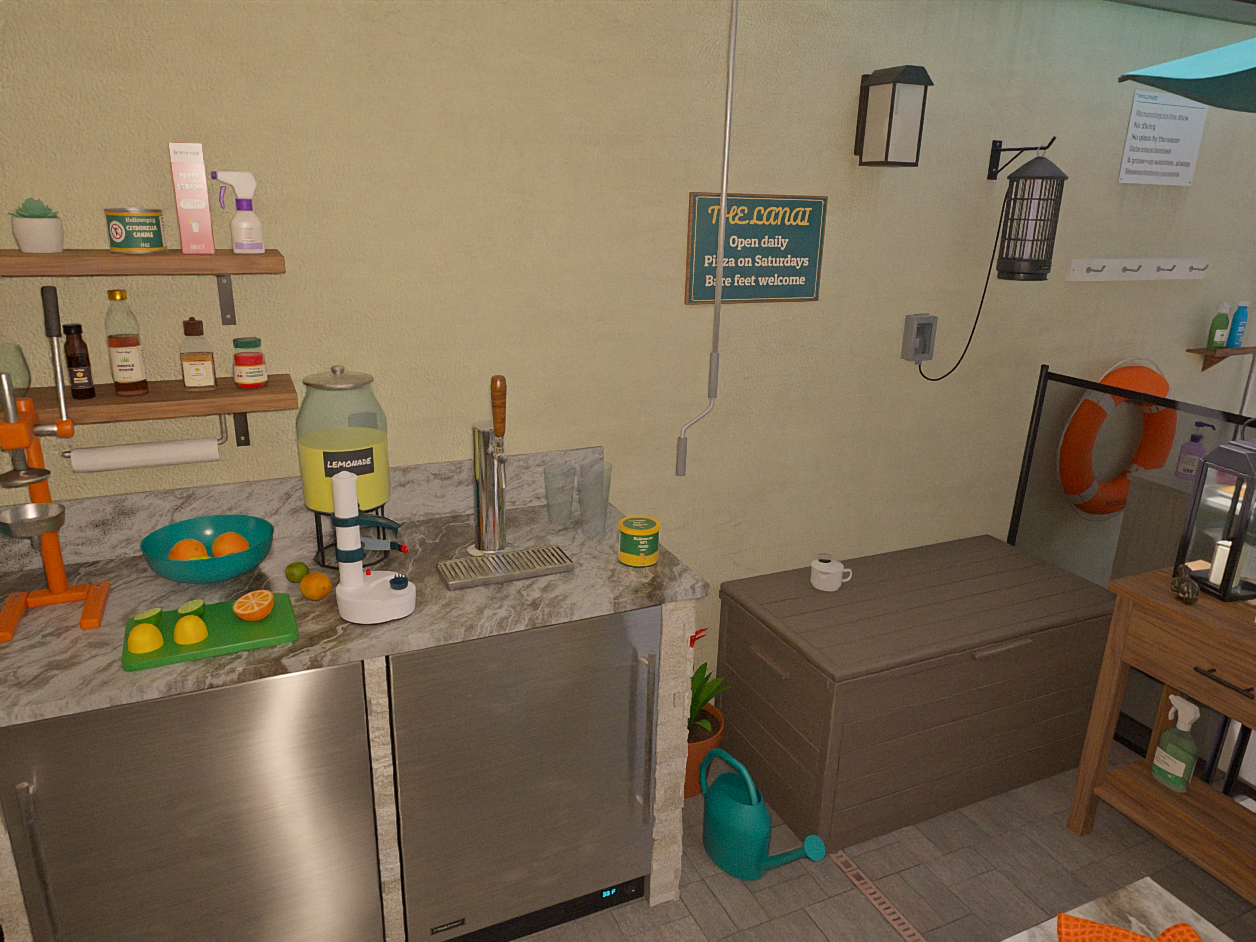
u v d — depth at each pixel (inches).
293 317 79.76
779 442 107.55
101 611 67.37
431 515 90.13
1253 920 88.03
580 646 74.10
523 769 75.37
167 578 71.78
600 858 82.21
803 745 94.01
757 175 95.48
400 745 69.56
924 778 98.04
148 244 68.09
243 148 74.15
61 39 66.91
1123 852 96.84
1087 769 96.97
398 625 67.96
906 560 114.86
